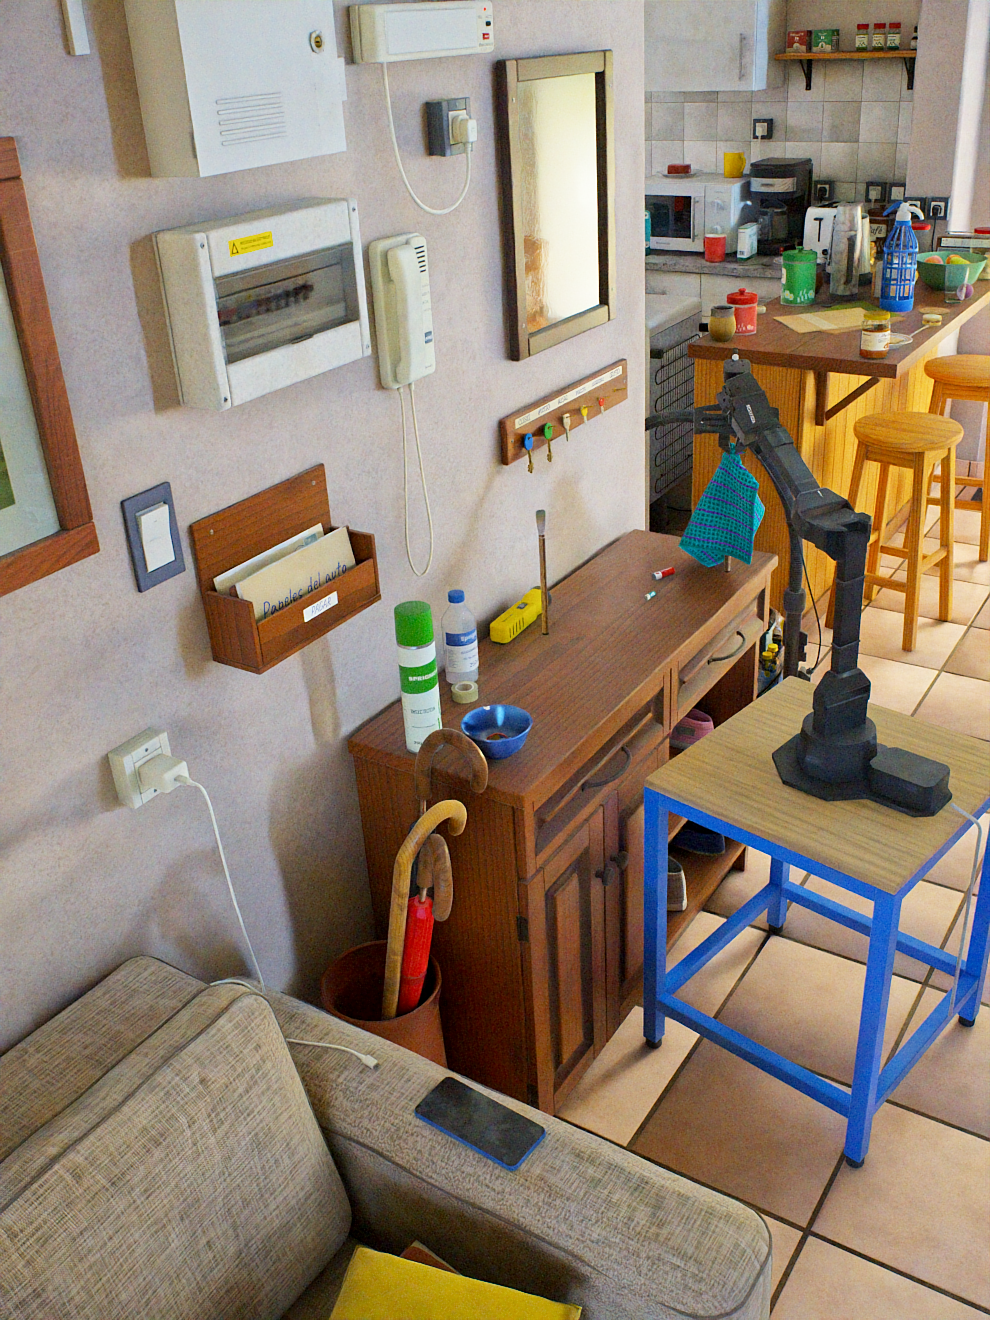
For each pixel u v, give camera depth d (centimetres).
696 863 276.2
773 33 462.6
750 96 490.2
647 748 216.3
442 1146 148.5
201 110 135.2
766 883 282.8
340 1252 155.8
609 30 218.3
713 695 270.8
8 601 137.4
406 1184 149.9
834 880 190.7
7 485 133.1
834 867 189.5
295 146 148.6
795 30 470.5
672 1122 223.3
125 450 146.9
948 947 260.3
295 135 148.1
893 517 455.9
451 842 192.9
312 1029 166.4
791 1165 213.4
